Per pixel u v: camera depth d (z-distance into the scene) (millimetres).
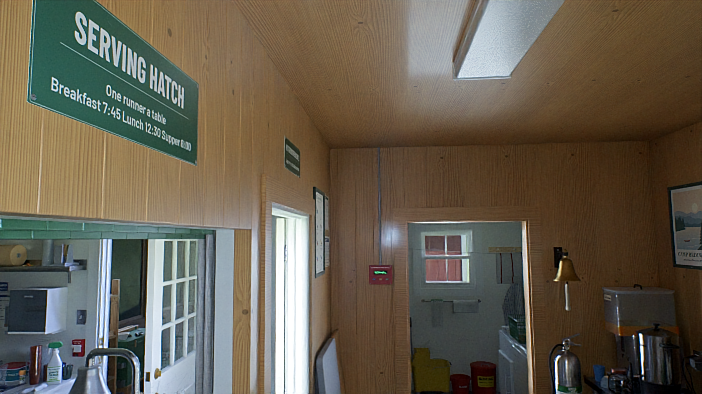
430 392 5737
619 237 3394
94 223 920
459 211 3491
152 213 894
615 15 1490
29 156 590
